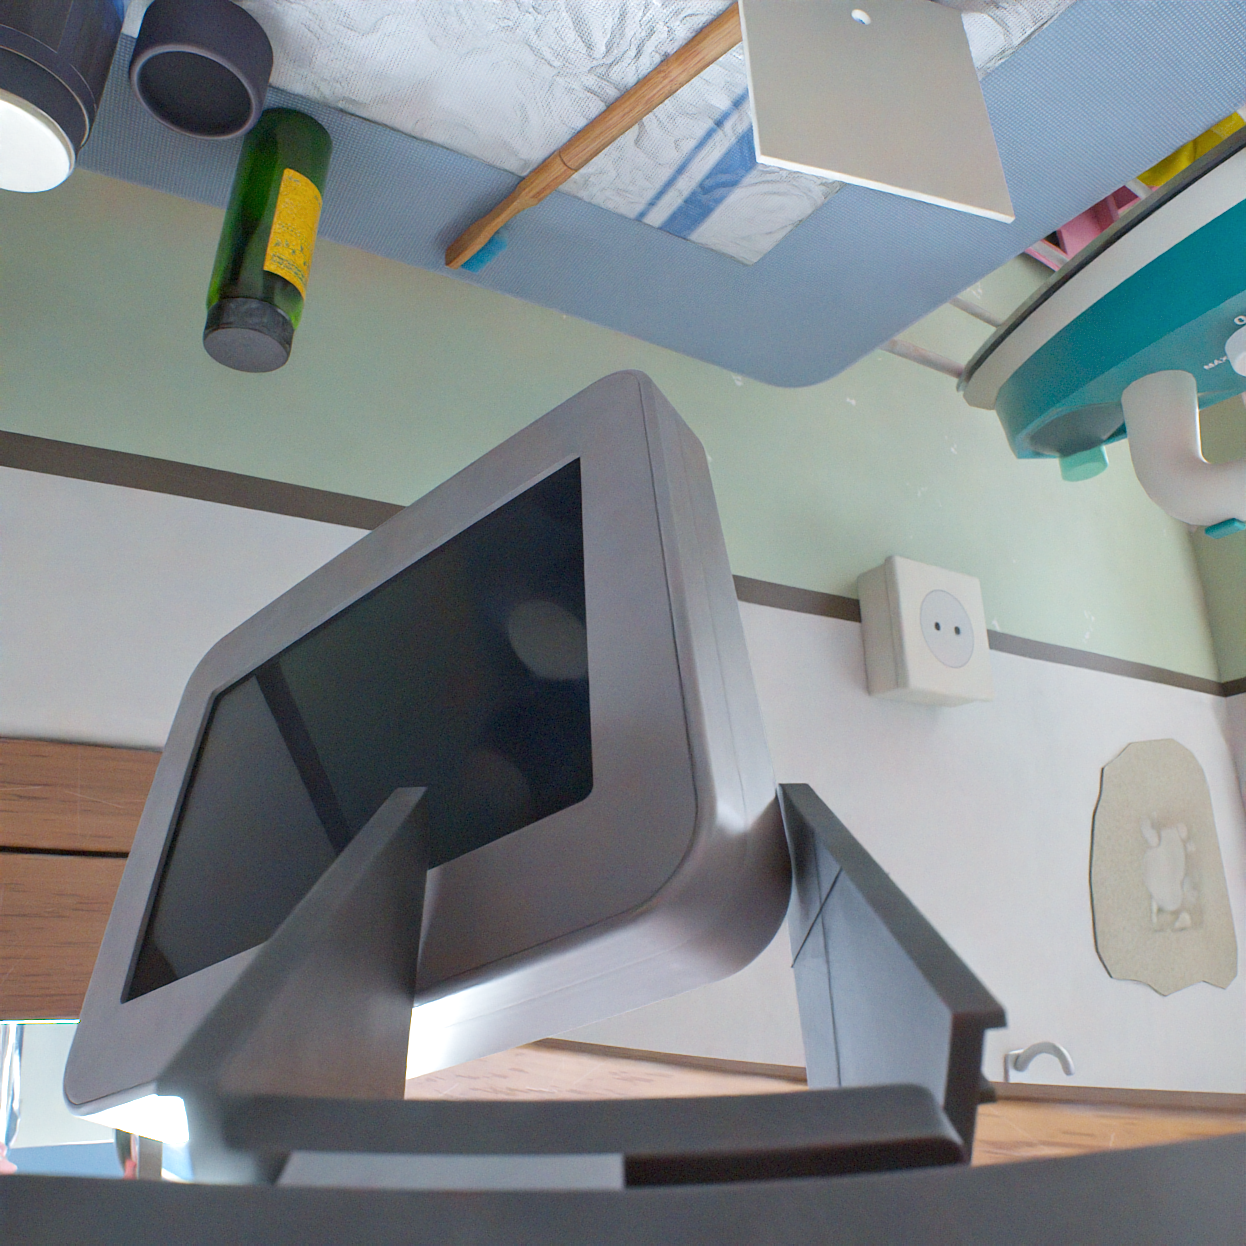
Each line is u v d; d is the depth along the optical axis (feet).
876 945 0.286
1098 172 1.157
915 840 1.831
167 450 1.230
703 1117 0.207
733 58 0.988
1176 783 2.466
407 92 1.015
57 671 1.082
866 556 1.973
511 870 0.412
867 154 0.798
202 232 1.337
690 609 0.456
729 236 1.288
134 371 1.229
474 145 1.105
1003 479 2.364
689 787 0.379
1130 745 2.371
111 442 1.188
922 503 2.136
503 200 1.210
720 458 1.812
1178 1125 0.370
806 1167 0.196
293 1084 0.236
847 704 1.824
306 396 1.369
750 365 1.625
